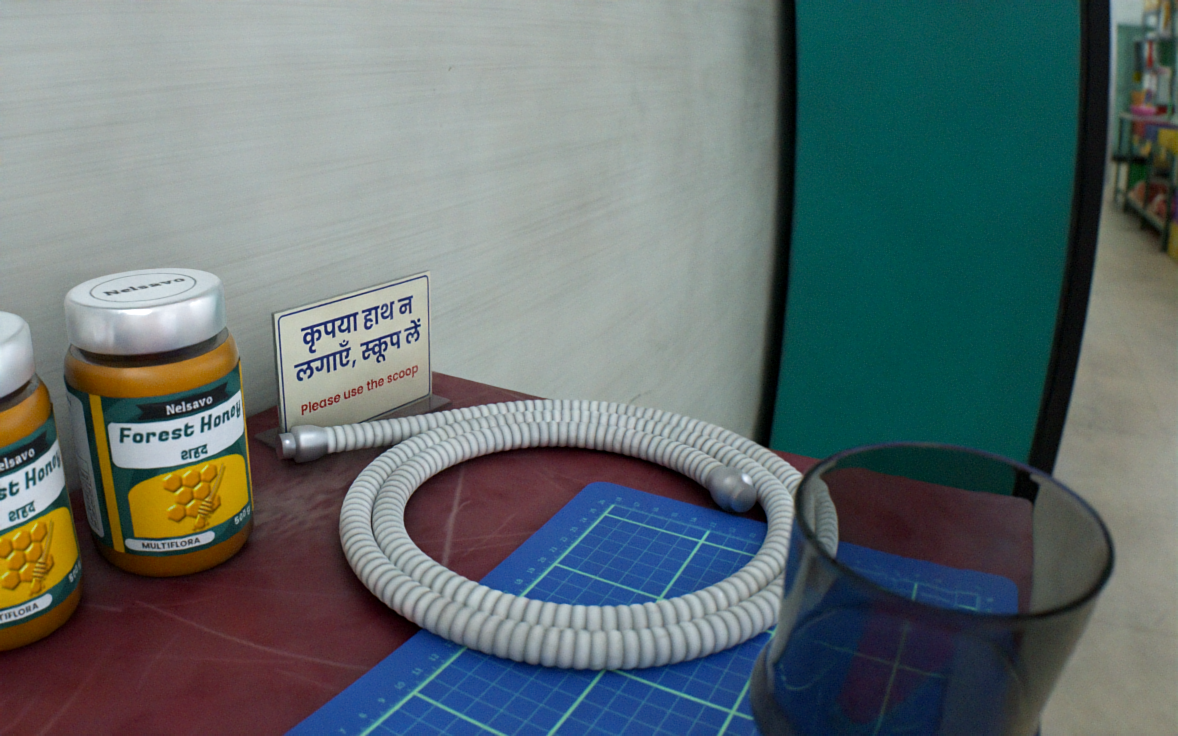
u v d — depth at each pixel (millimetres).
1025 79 1105
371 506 386
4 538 285
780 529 309
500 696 258
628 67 903
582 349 884
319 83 542
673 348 1123
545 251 793
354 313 482
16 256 401
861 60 1323
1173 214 3805
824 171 1418
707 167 1156
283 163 527
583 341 884
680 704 240
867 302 1396
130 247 450
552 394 843
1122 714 932
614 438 429
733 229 1299
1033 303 1155
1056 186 1095
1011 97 1130
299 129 534
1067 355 1115
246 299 517
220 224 495
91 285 363
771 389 1721
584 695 253
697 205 1135
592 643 262
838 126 1381
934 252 1285
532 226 768
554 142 784
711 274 1225
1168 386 2075
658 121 987
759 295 1502
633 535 348
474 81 673
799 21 1393
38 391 308
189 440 335
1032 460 1185
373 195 594
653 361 1065
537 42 743
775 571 286
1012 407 1203
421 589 304
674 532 345
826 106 1390
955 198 1240
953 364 1283
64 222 419
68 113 413
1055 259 1114
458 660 280
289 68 521
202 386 335
